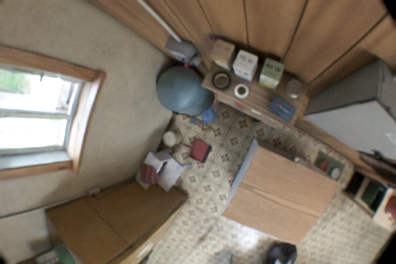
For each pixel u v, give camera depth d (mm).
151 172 1624
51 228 723
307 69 420
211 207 1940
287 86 515
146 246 1185
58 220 763
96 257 691
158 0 425
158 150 2165
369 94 172
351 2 99
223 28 472
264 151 1021
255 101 595
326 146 1450
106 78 938
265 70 472
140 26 772
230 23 419
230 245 1833
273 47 428
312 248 1389
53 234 727
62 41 544
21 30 310
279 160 983
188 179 2049
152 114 1651
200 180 1993
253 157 1047
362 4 82
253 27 380
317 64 354
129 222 1175
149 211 1438
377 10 62
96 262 654
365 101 190
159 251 2239
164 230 1616
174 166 1840
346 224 1216
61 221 775
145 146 1827
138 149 1719
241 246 1778
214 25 478
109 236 927
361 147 399
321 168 1461
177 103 1231
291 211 931
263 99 584
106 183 1433
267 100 579
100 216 1070
